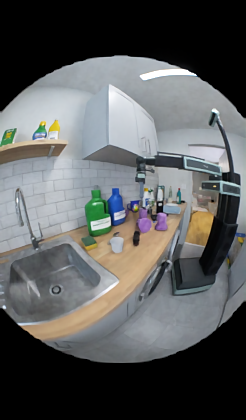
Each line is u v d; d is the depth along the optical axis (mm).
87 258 386
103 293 219
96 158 693
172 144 1424
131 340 240
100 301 190
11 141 158
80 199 711
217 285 513
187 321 283
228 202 475
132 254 414
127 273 306
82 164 670
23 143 204
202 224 2441
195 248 1482
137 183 1263
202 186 682
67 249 507
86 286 378
